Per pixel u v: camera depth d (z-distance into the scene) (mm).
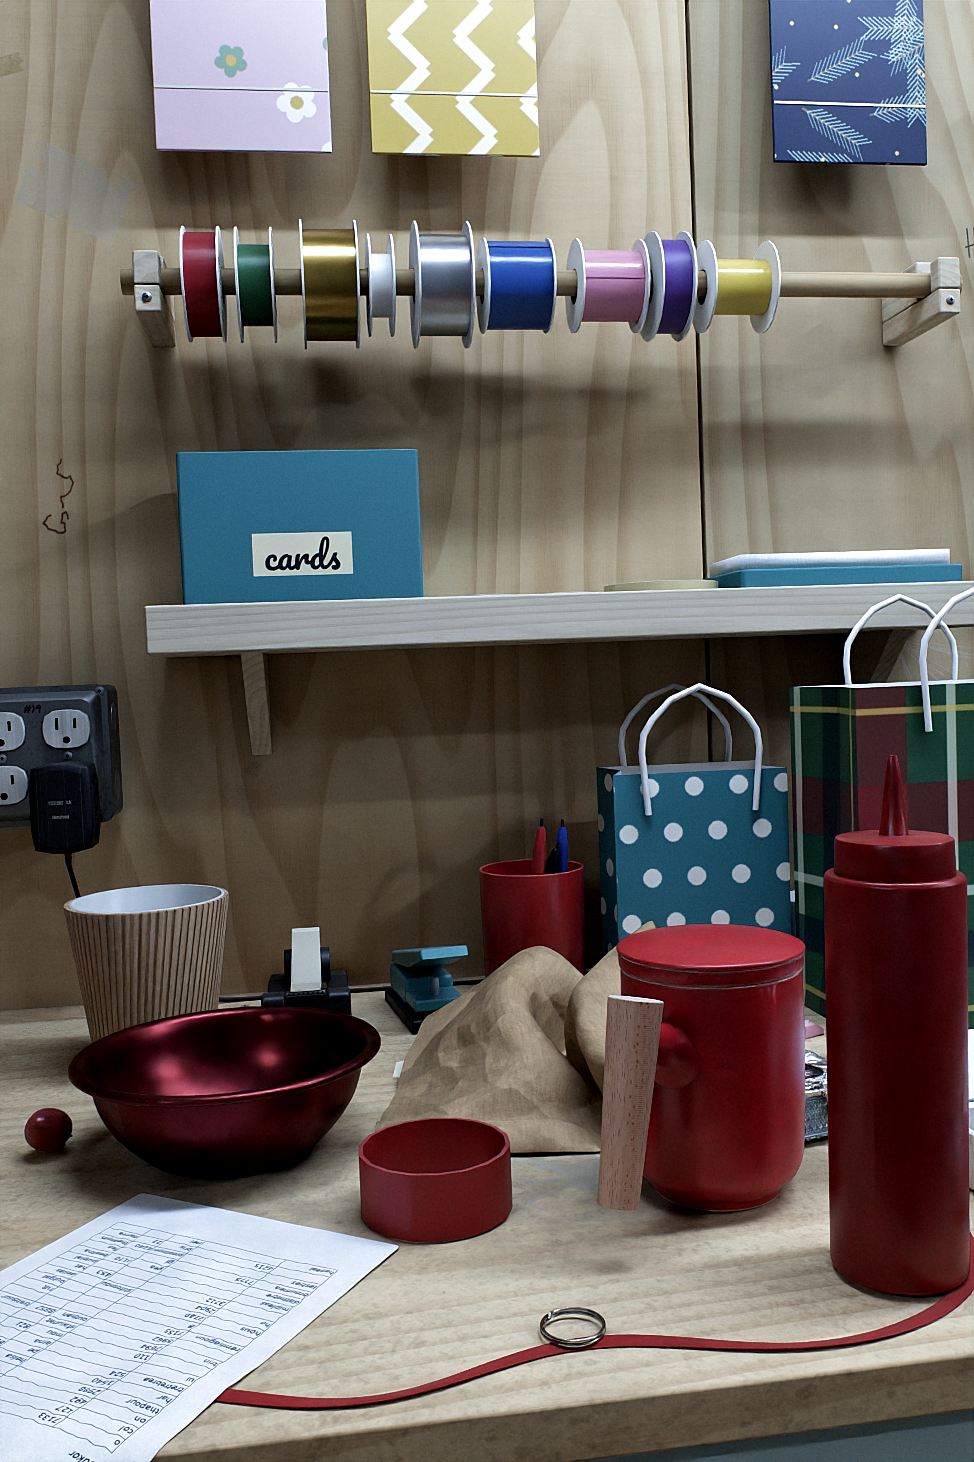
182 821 987
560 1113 686
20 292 953
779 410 1042
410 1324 479
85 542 968
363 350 991
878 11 995
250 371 980
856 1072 486
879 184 1045
